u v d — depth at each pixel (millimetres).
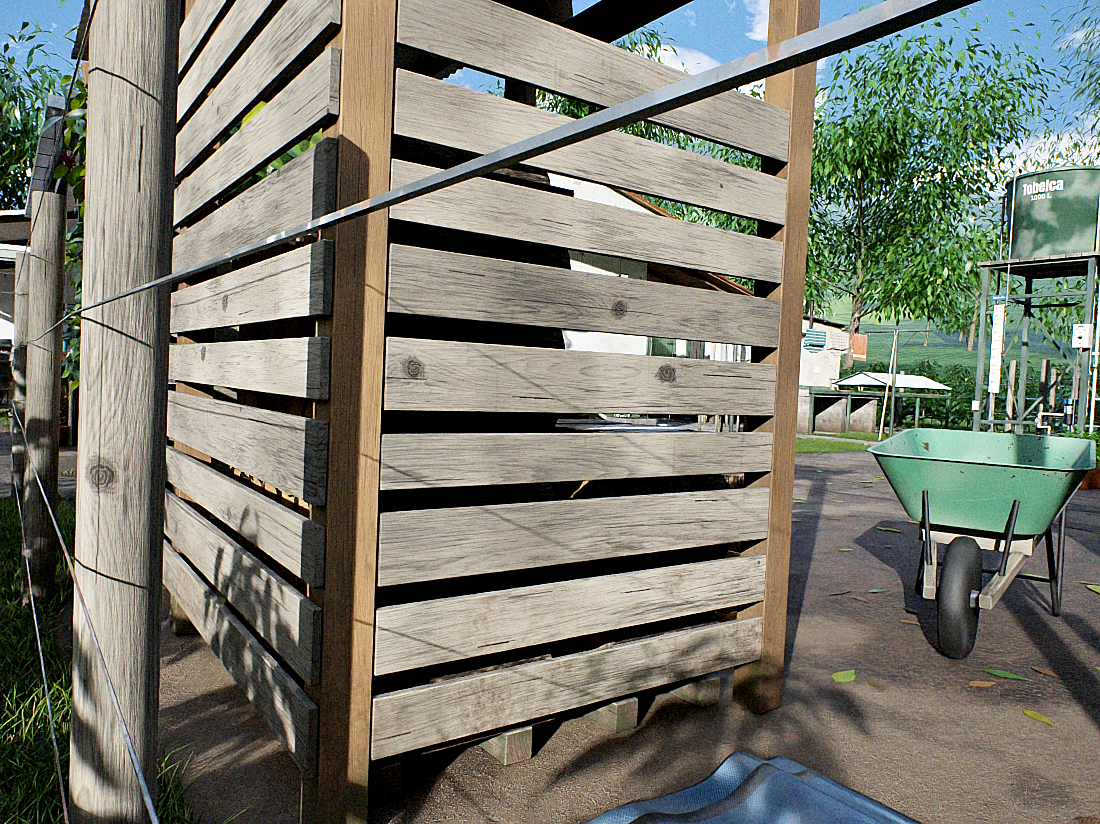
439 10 1336
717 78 92
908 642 2572
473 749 1703
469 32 1371
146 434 899
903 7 73
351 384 1283
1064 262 8910
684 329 1715
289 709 1354
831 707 2015
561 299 1519
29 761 1518
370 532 1317
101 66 869
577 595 1583
